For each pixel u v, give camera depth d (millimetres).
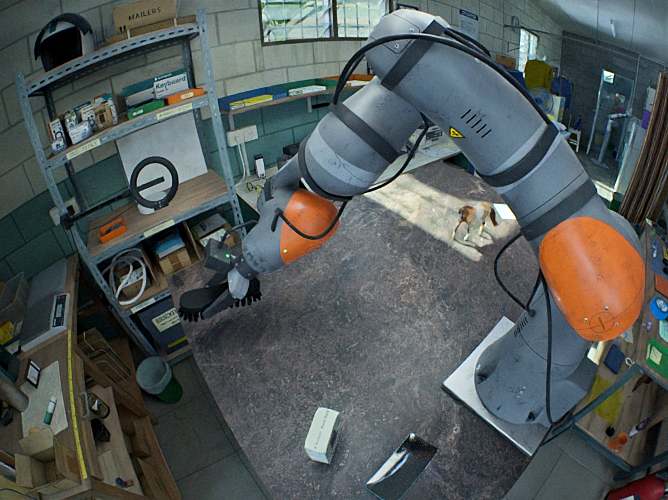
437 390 592
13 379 536
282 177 563
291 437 524
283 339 731
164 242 1341
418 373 633
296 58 1549
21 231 915
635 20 1524
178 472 1030
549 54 3936
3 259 862
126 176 1235
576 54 4091
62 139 716
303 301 832
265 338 734
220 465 1098
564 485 805
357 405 582
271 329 757
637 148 2450
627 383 992
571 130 4530
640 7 1141
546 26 3417
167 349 1473
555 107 4181
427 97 303
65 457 384
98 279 1023
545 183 296
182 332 1494
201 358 679
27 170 840
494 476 407
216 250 577
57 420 495
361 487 433
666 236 1128
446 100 295
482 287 831
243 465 1111
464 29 2259
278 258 584
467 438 489
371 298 830
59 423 490
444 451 475
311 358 684
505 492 372
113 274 1429
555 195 291
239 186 1647
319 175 459
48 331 725
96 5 698
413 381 618
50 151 902
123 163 1198
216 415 1324
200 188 1351
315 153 449
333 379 637
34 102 728
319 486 437
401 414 556
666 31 1229
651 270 923
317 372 653
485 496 377
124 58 957
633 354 1118
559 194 287
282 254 579
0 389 395
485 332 702
